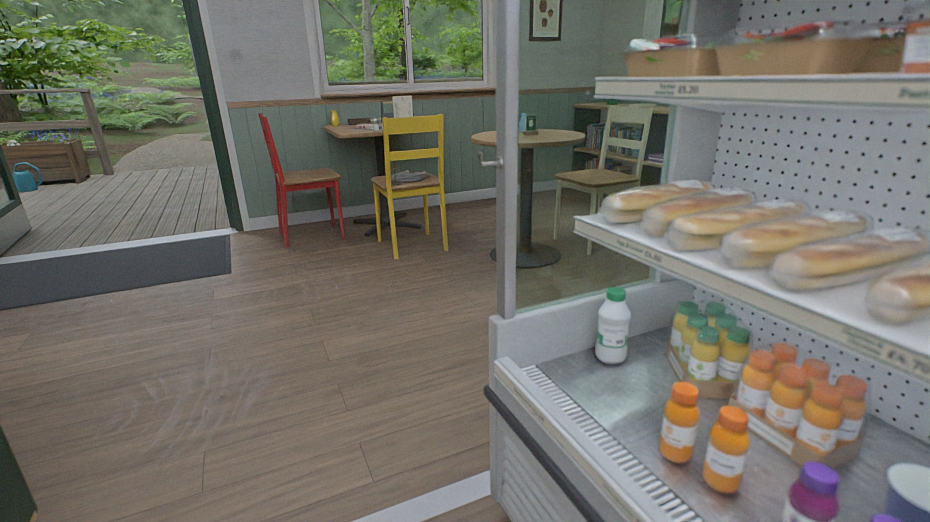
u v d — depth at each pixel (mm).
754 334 1184
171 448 1585
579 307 1171
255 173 3710
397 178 3174
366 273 2934
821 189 991
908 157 856
